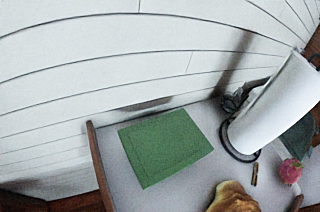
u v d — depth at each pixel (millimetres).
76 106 248
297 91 176
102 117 310
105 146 301
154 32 206
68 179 521
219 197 237
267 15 266
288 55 187
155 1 165
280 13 275
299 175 238
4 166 248
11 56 117
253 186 283
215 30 251
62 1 112
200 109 435
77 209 753
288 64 187
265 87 243
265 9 246
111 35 179
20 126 202
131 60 230
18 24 97
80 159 420
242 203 215
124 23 173
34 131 233
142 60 241
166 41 229
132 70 248
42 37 129
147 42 215
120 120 352
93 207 797
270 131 249
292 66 177
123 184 253
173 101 394
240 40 307
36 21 110
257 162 323
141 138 254
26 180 367
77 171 490
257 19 267
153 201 241
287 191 273
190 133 280
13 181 328
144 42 213
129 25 179
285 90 196
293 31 386
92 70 208
